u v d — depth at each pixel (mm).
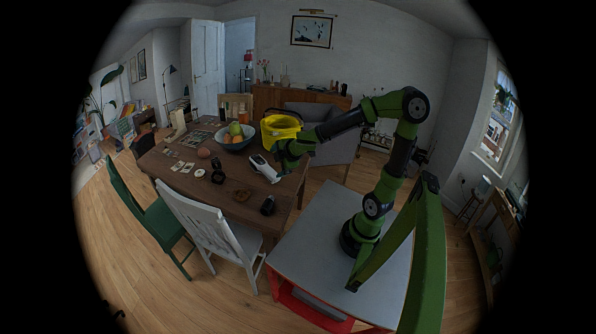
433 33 1380
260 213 625
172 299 752
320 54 2214
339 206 775
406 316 78
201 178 726
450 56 1440
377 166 2380
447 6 630
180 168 773
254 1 1860
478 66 866
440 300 68
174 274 910
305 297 790
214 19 2119
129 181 1529
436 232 119
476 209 1213
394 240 256
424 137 2358
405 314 81
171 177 709
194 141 997
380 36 1778
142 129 2333
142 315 522
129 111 2198
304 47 2209
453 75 1493
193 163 816
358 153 2442
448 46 1365
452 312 681
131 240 956
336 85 2342
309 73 2431
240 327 759
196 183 704
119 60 2090
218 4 1861
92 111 1667
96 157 1594
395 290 454
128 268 742
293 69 2456
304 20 1946
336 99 2139
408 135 331
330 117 1898
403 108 299
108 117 2552
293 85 2284
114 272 619
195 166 802
